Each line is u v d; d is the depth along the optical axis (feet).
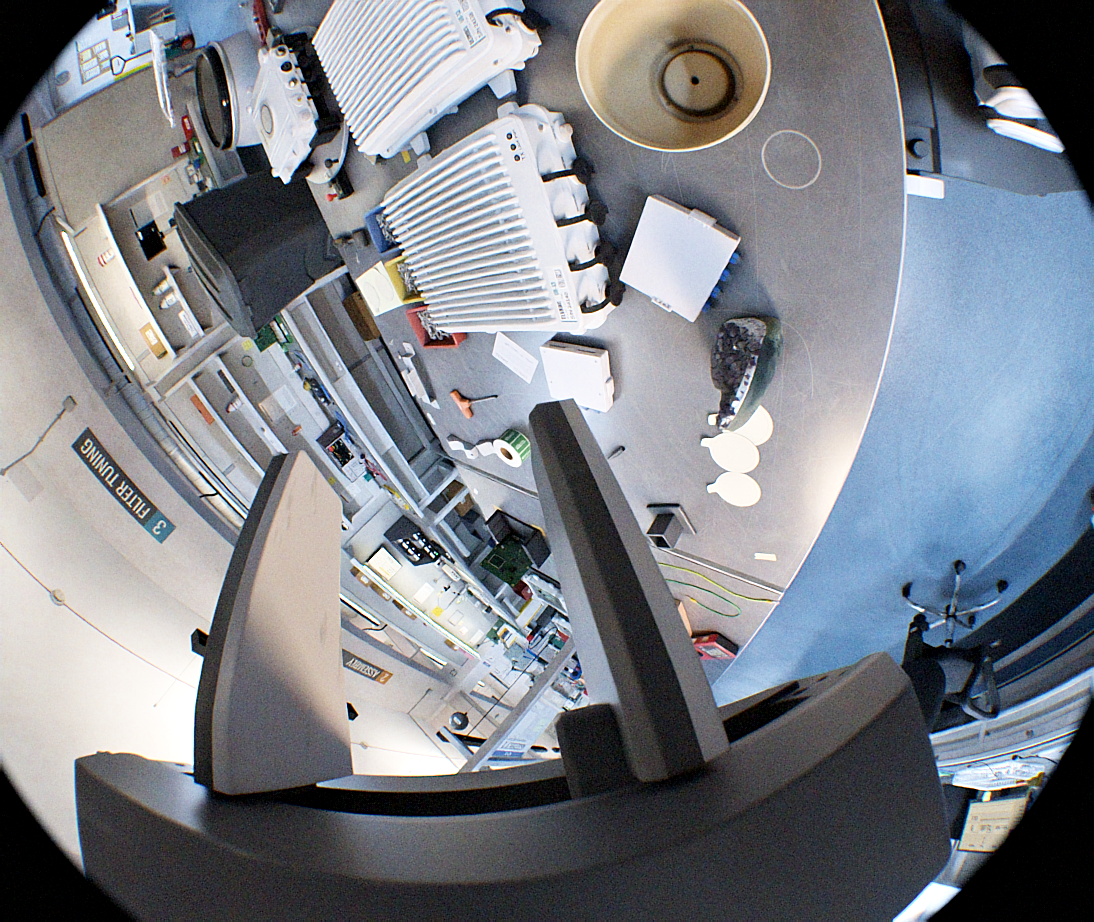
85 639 2.281
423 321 2.575
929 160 0.803
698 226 0.970
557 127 0.933
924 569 3.137
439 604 14.842
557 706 28.281
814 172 0.628
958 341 1.668
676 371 1.557
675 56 0.584
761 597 2.214
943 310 1.666
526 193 1.083
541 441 0.191
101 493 4.358
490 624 18.158
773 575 1.976
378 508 11.641
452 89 0.918
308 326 6.446
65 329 3.059
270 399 7.958
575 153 1.049
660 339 1.498
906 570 3.435
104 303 3.796
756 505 1.732
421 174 1.214
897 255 0.595
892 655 4.418
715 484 1.852
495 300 1.536
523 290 1.422
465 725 5.013
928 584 3.152
